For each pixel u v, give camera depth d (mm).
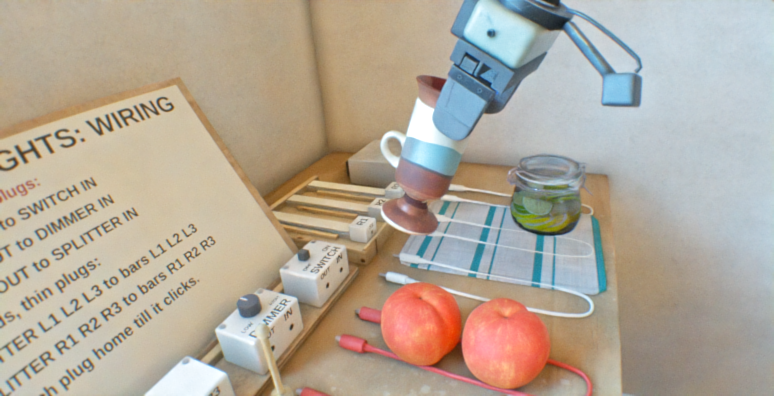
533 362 359
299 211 719
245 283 524
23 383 310
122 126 481
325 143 1072
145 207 465
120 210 442
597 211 691
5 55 419
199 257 492
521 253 594
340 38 950
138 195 464
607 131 795
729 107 687
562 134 834
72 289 374
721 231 772
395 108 964
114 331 388
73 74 498
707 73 683
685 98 714
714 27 651
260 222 580
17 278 340
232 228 543
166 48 624
